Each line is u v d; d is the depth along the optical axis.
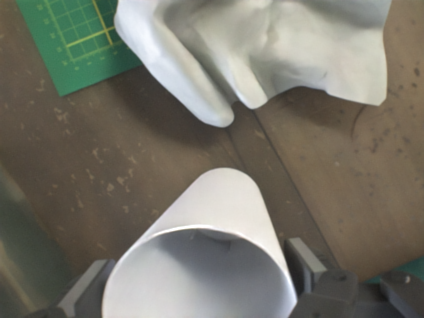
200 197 0.146
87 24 0.207
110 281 0.112
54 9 0.205
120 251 0.237
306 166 0.227
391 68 0.216
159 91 0.217
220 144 0.224
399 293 0.088
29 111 0.219
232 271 0.195
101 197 0.230
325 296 0.081
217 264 0.203
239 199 0.151
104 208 0.231
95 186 0.228
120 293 0.126
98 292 0.112
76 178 0.227
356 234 0.236
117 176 0.227
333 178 0.228
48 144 0.223
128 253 0.110
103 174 0.227
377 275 0.242
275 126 0.222
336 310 0.074
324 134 0.223
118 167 0.226
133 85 0.216
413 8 0.209
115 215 0.232
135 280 0.140
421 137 0.224
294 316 0.073
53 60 0.210
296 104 0.219
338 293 0.090
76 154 0.224
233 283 0.183
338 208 0.232
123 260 0.111
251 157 0.225
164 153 0.224
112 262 0.129
